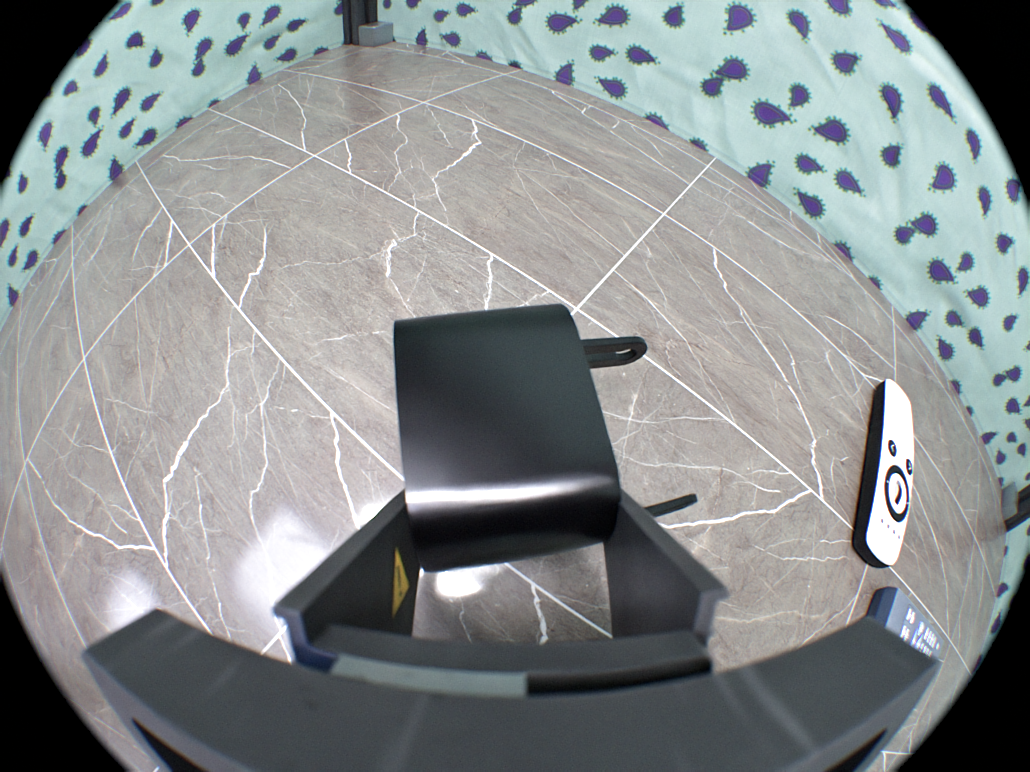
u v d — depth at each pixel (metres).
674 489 0.174
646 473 0.176
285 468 0.160
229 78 0.324
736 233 0.269
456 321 0.114
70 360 0.161
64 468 0.129
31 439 0.125
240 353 0.182
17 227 0.126
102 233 0.220
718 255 0.252
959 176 0.127
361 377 0.184
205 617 0.121
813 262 0.273
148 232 0.220
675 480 0.176
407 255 0.220
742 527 0.167
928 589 0.145
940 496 0.182
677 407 0.193
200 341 0.182
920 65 0.085
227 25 0.249
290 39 0.351
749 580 0.155
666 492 0.173
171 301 0.192
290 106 0.314
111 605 0.104
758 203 0.300
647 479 0.175
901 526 0.149
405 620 0.086
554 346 0.112
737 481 0.178
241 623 0.124
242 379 0.176
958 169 0.123
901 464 0.168
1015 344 0.134
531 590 0.149
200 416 0.164
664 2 0.226
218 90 0.324
